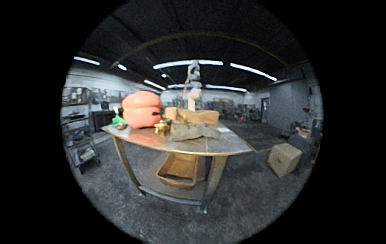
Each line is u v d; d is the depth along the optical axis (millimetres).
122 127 299
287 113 1994
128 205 221
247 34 1176
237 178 723
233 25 1045
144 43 1507
